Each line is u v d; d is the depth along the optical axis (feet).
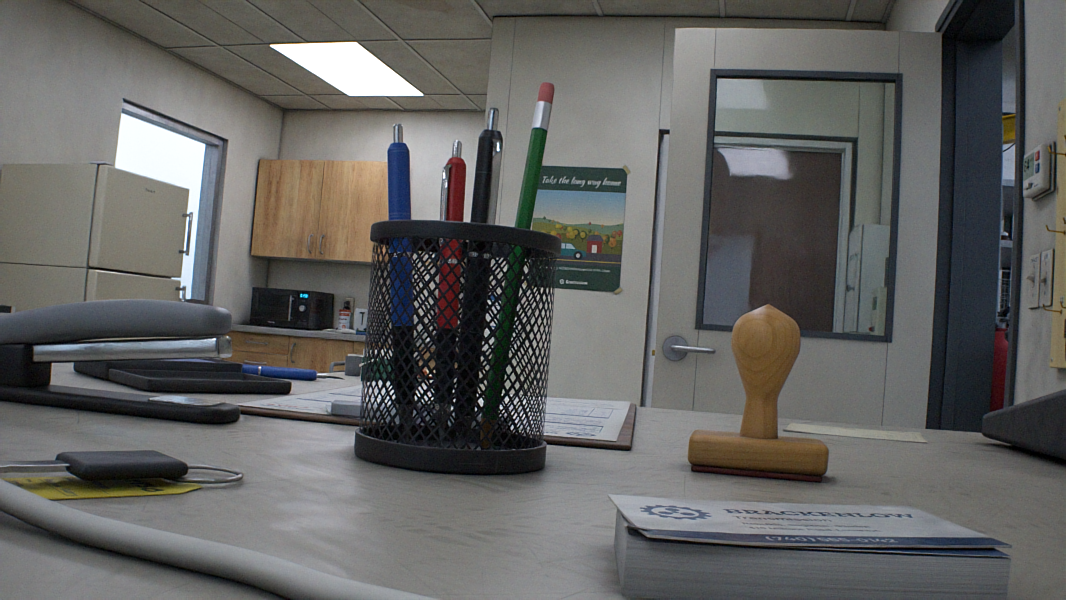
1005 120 16.942
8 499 0.670
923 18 10.583
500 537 0.816
